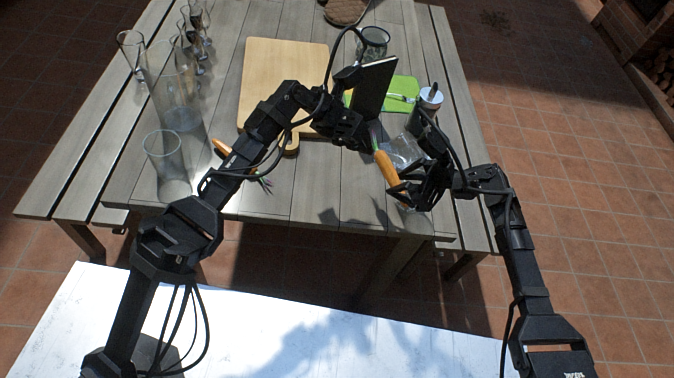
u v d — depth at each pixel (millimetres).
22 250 1381
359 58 676
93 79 1940
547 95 2591
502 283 1656
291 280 1495
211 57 1068
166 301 833
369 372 821
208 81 1008
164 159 837
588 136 2398
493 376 862
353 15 1294
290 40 1182
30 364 722
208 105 956
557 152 2250
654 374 1530
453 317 1523
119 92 1330
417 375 835
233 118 945
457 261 1530
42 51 1994
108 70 1379
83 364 616
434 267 1643
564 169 2171
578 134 2392
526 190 2018
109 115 1281
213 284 1432
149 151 842
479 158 1450
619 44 3052
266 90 997
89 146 1183
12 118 1712
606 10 3229
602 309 1667
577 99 2628
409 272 1526
